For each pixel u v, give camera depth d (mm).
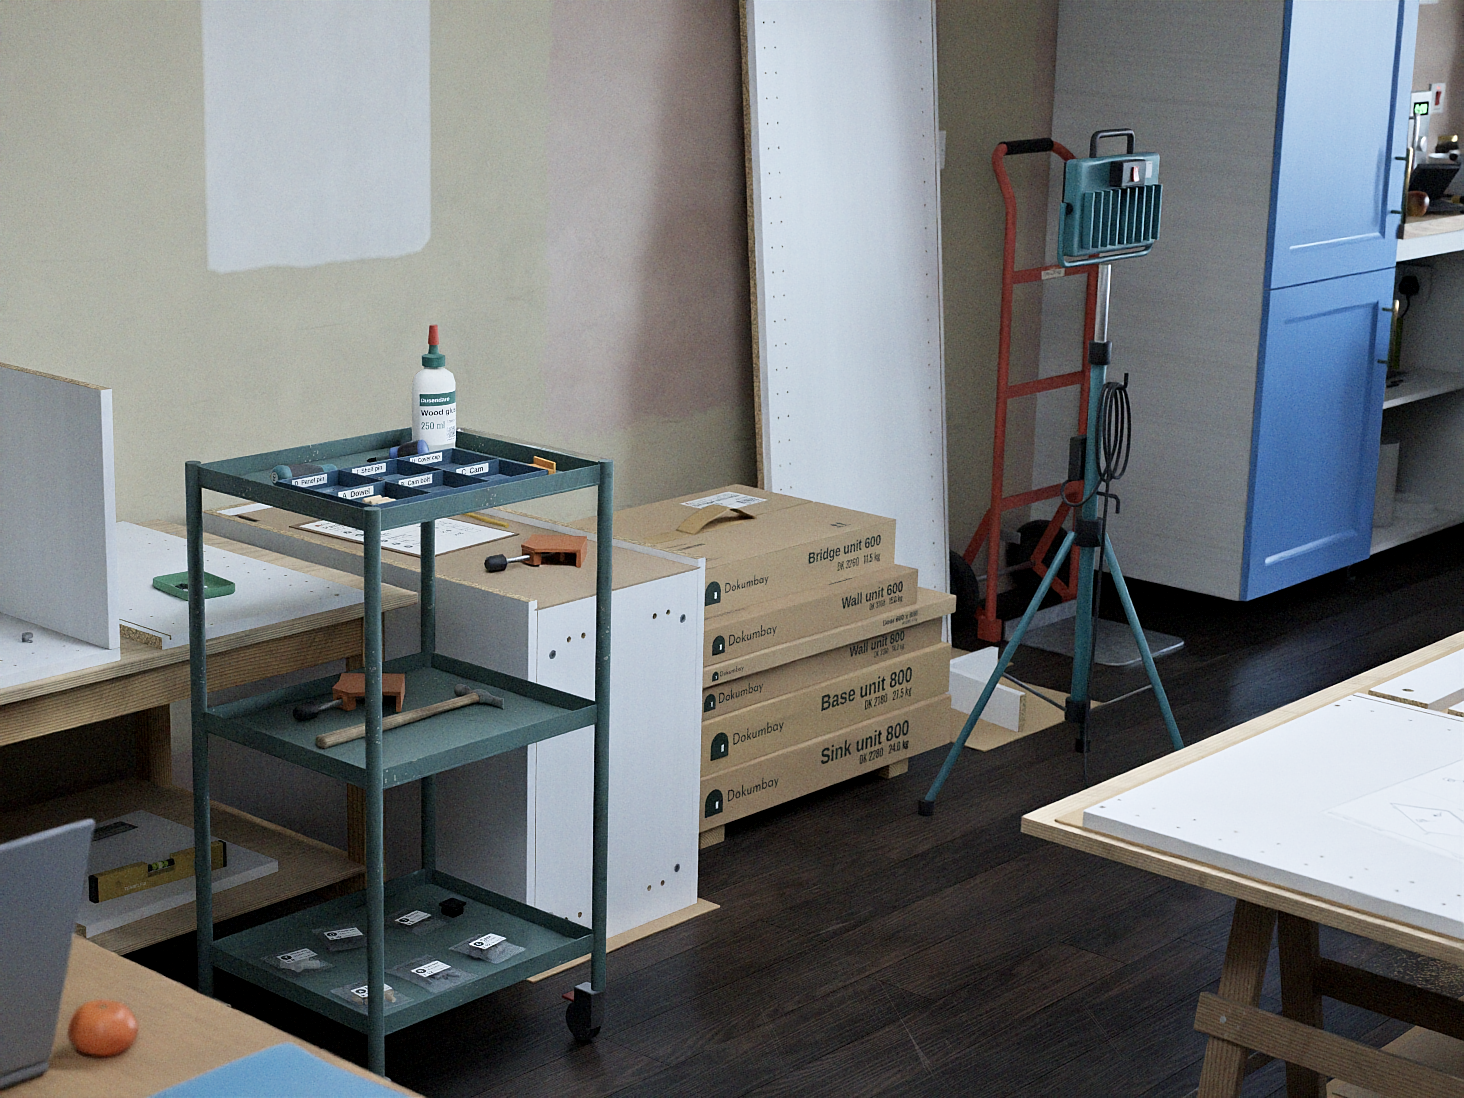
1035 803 4911
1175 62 5939
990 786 4998
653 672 4179
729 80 5299
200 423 4440
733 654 4596
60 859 1908
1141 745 5266
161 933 3762
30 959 1938
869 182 5515
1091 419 4746
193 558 3568
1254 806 2781
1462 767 2926
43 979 1960
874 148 5517
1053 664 5807
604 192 5083
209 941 3710
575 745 4069
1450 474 6950
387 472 3609
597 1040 3849
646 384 5277
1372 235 6212
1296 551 6208
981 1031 3917
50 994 1974
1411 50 6177
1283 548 6165
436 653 3932
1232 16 5824
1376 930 2531
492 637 3998
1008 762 5140
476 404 4926
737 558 4643
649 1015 3940
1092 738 5302
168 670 3687
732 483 5539
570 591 4048
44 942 1940
